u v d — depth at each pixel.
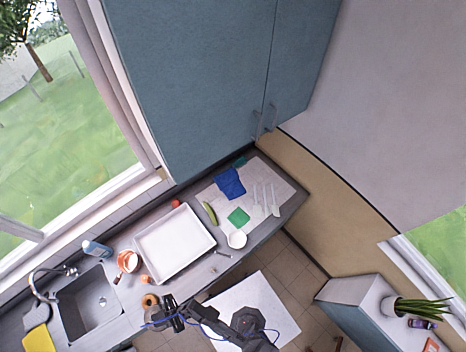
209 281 0.861
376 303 0.806
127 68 0.230
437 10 0.207
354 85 0.565
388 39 0.365
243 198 1.154
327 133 0.816
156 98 0.308
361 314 0.805
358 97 0.580
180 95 0.341
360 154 0.713
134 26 0.189
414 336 0.627
